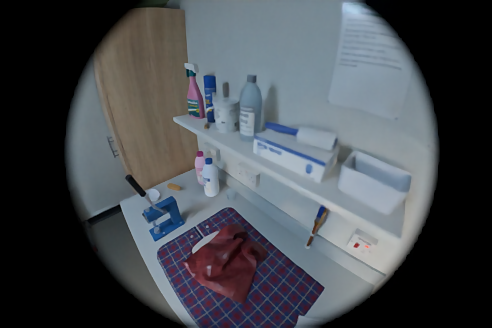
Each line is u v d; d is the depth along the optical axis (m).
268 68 0.609
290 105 0.600
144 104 0.878
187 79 1.010
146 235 0.754
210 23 0.729
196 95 0.783
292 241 0.774
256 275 0.632
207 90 0.718
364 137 0.463
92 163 1.507
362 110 0.441
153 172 1.066
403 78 0.344
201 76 0.925
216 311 0.506
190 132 1.170
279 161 0.494
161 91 0.922
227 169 1.078
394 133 0.403
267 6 0.516
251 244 0.695
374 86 0.399
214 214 0.898
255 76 0.530
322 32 0.438
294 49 0.515
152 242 0.726
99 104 1.391
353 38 0.389
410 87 0.340
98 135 1.476
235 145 0.599
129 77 0.771
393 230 0.295
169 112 1.005
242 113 0.574
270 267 0.662
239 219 0.876
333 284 0.594
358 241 0.547
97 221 1.687
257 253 0.714
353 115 0.464
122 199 1.882
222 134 0.682
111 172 1.690
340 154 0.532
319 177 0.421
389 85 0.373
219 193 1.045
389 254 0.503
